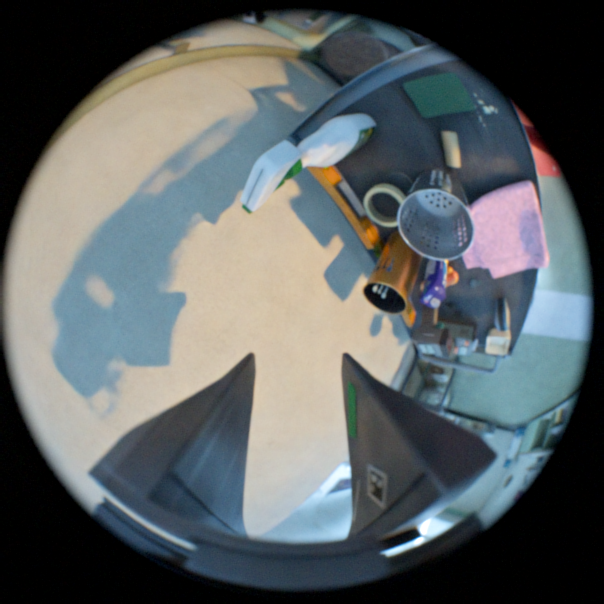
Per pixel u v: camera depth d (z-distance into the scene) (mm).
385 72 88
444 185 151
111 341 205
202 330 303
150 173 209
